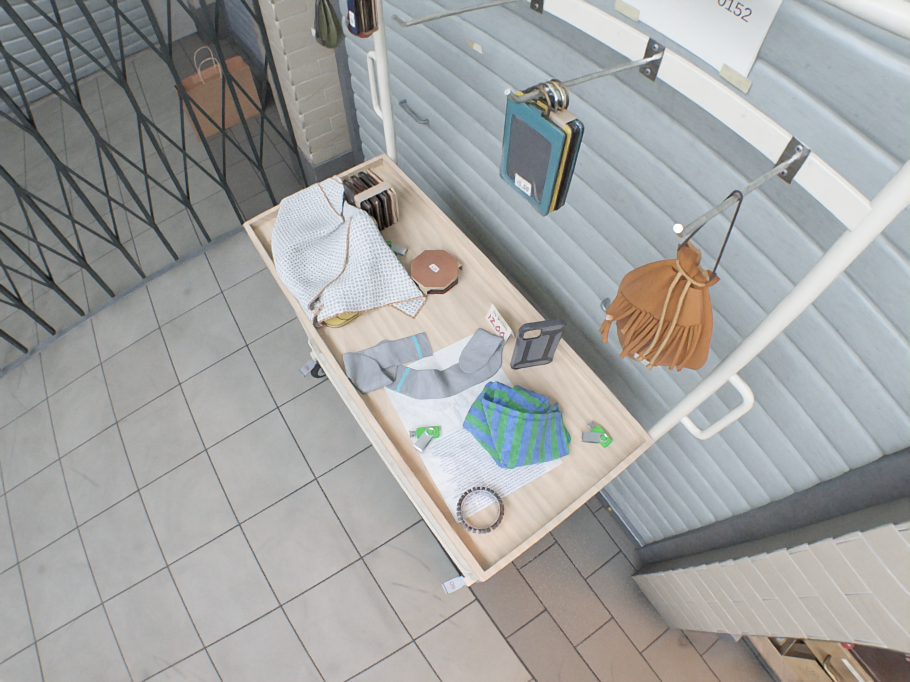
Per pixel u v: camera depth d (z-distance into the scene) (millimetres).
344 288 930
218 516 1507
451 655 1328
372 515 1527
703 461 961
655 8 523
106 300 1909
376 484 1575
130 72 2851
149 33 2853
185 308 1888
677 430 996
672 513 1188
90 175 2317
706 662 1293
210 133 2401
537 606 1398
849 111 396
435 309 970
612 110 704
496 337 922
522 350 842
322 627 1358
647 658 1310
